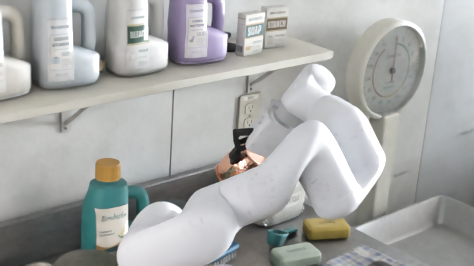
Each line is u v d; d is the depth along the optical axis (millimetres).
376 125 2537
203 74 1924
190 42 1948
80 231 2063
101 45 1967
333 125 1598
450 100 2921
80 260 1820
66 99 1722
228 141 2316
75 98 1731
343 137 1597
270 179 1483
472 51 2916
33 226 1972
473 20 2865
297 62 2091
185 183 2232
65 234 2037
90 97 1743
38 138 1936
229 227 1462
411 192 2940
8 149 1896
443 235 2706
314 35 2403
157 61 1897
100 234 1936
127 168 2125
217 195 1505
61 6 1712
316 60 2132
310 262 2055
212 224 1446
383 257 2108
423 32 2712
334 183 1519
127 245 1487
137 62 1860
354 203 1536
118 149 2089
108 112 2037
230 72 1962
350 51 2519
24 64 1701
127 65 1853
